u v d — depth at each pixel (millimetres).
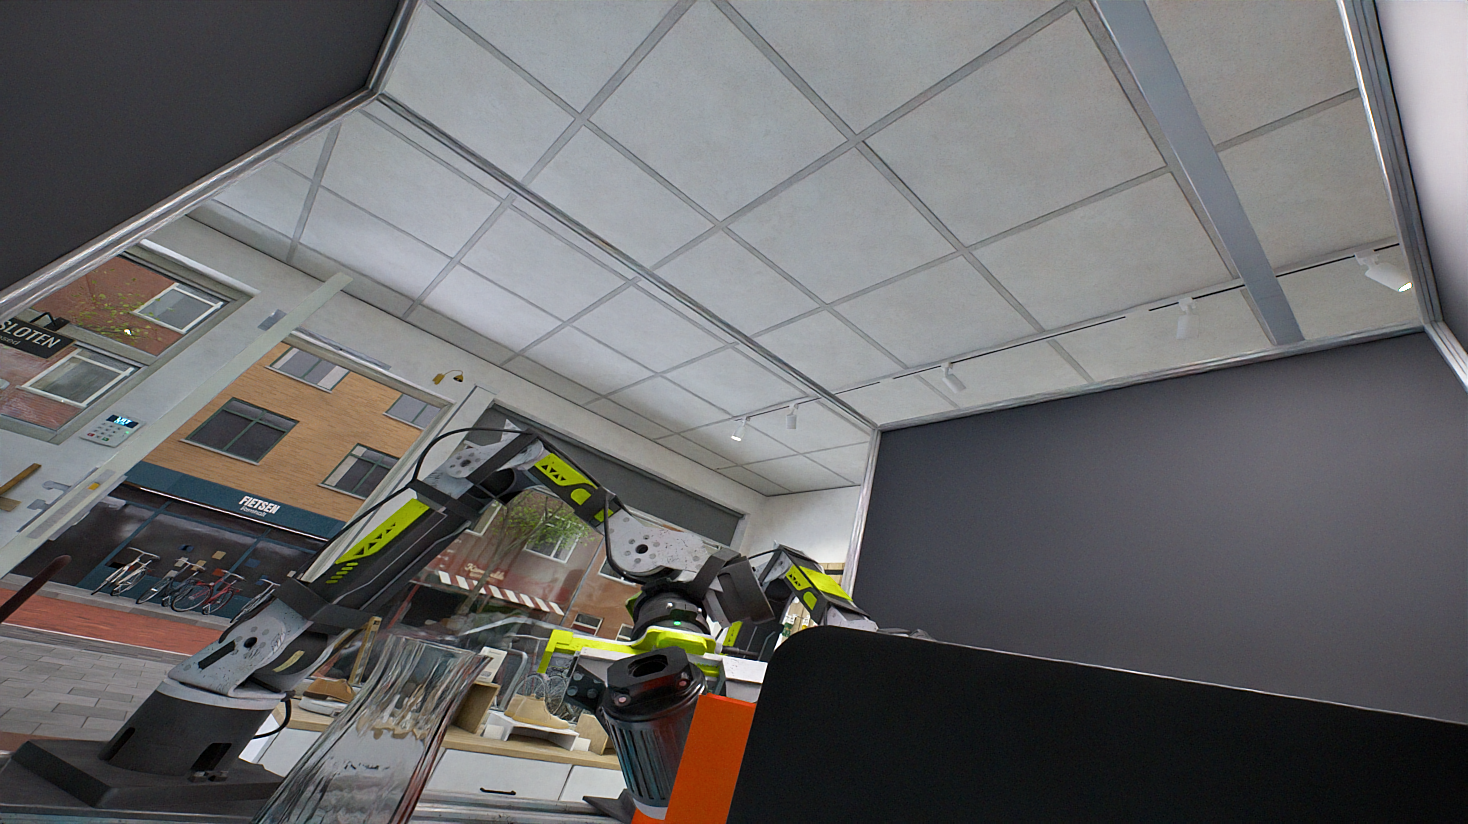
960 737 121
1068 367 2409
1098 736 113
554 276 2589
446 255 2617
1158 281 1908
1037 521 1078
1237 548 846
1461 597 672
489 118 1881
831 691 136
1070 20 1300
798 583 811
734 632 863
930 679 130
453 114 1897
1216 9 1226
